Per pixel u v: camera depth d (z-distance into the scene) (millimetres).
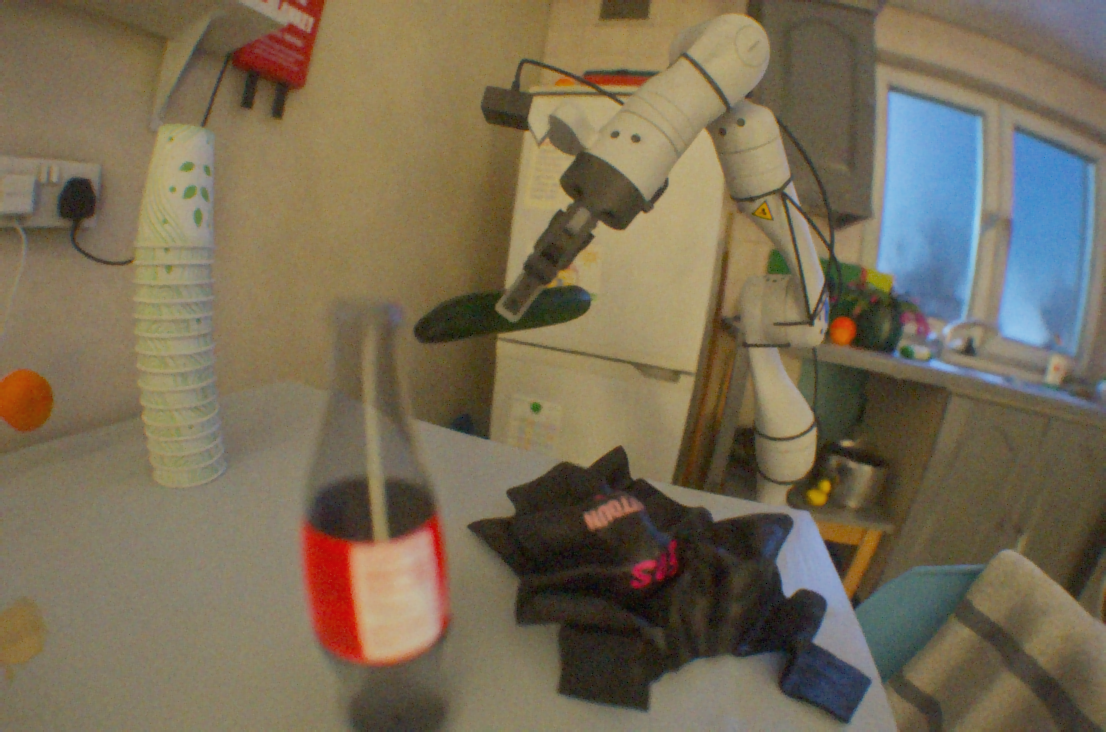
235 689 155
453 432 570
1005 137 1084
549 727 178
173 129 251
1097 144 872
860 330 1155
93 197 342
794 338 459
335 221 846
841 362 931
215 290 608
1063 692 98
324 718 157
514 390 1208
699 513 336
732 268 1542
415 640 132
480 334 345
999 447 805
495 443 553
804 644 204
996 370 1205
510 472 477
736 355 1109
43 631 122
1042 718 102
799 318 442
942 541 891
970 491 849
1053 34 708
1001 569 194
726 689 205
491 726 175
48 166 279
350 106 788
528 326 378
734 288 1552
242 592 223
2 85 198
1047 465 744
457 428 1495
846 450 1213
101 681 119
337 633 123
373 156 902
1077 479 701
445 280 1332
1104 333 994
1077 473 700
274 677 171
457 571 299
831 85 1039
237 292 653
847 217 1260
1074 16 564
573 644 209
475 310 333
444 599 148
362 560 119
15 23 177
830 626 254
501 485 444
